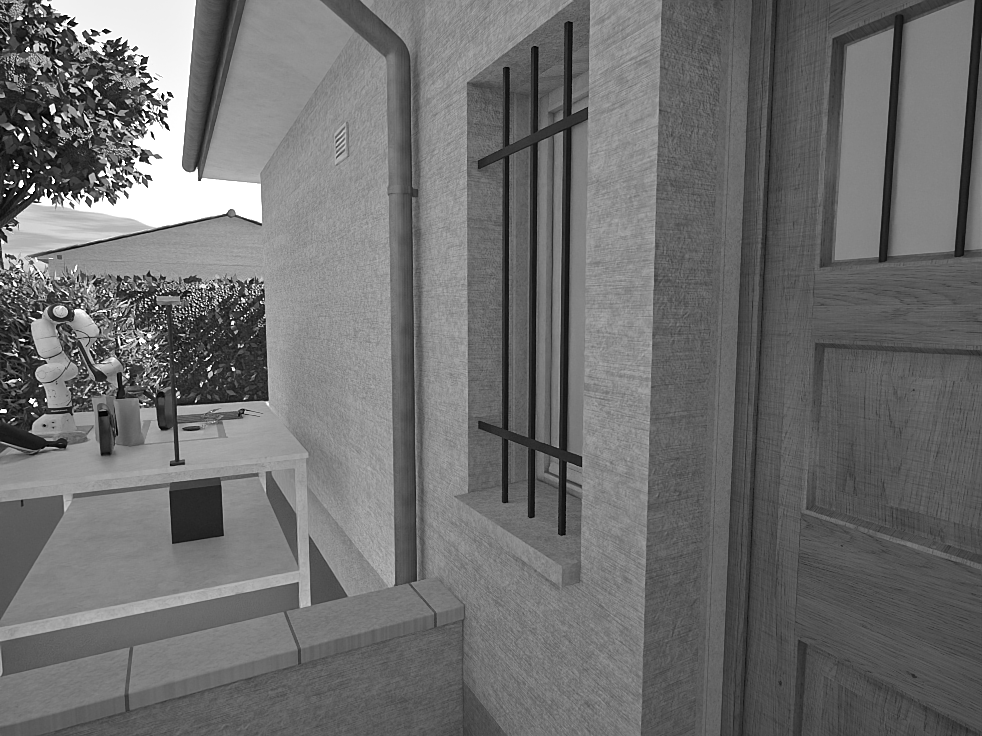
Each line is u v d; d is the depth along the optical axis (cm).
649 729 116.4
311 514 393.1
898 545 95.1
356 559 297.2
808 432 107.9
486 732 175.8
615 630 120.7
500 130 173.1
